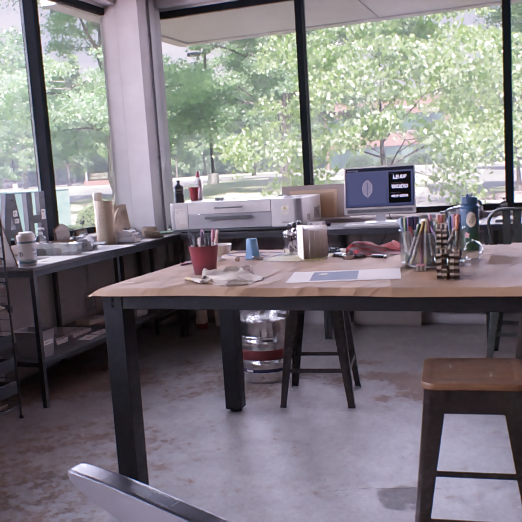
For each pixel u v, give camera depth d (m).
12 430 4.070
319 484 3.130
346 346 4.079
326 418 3.941
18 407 4.484
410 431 3.675
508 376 2.312
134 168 6.458
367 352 5.259
